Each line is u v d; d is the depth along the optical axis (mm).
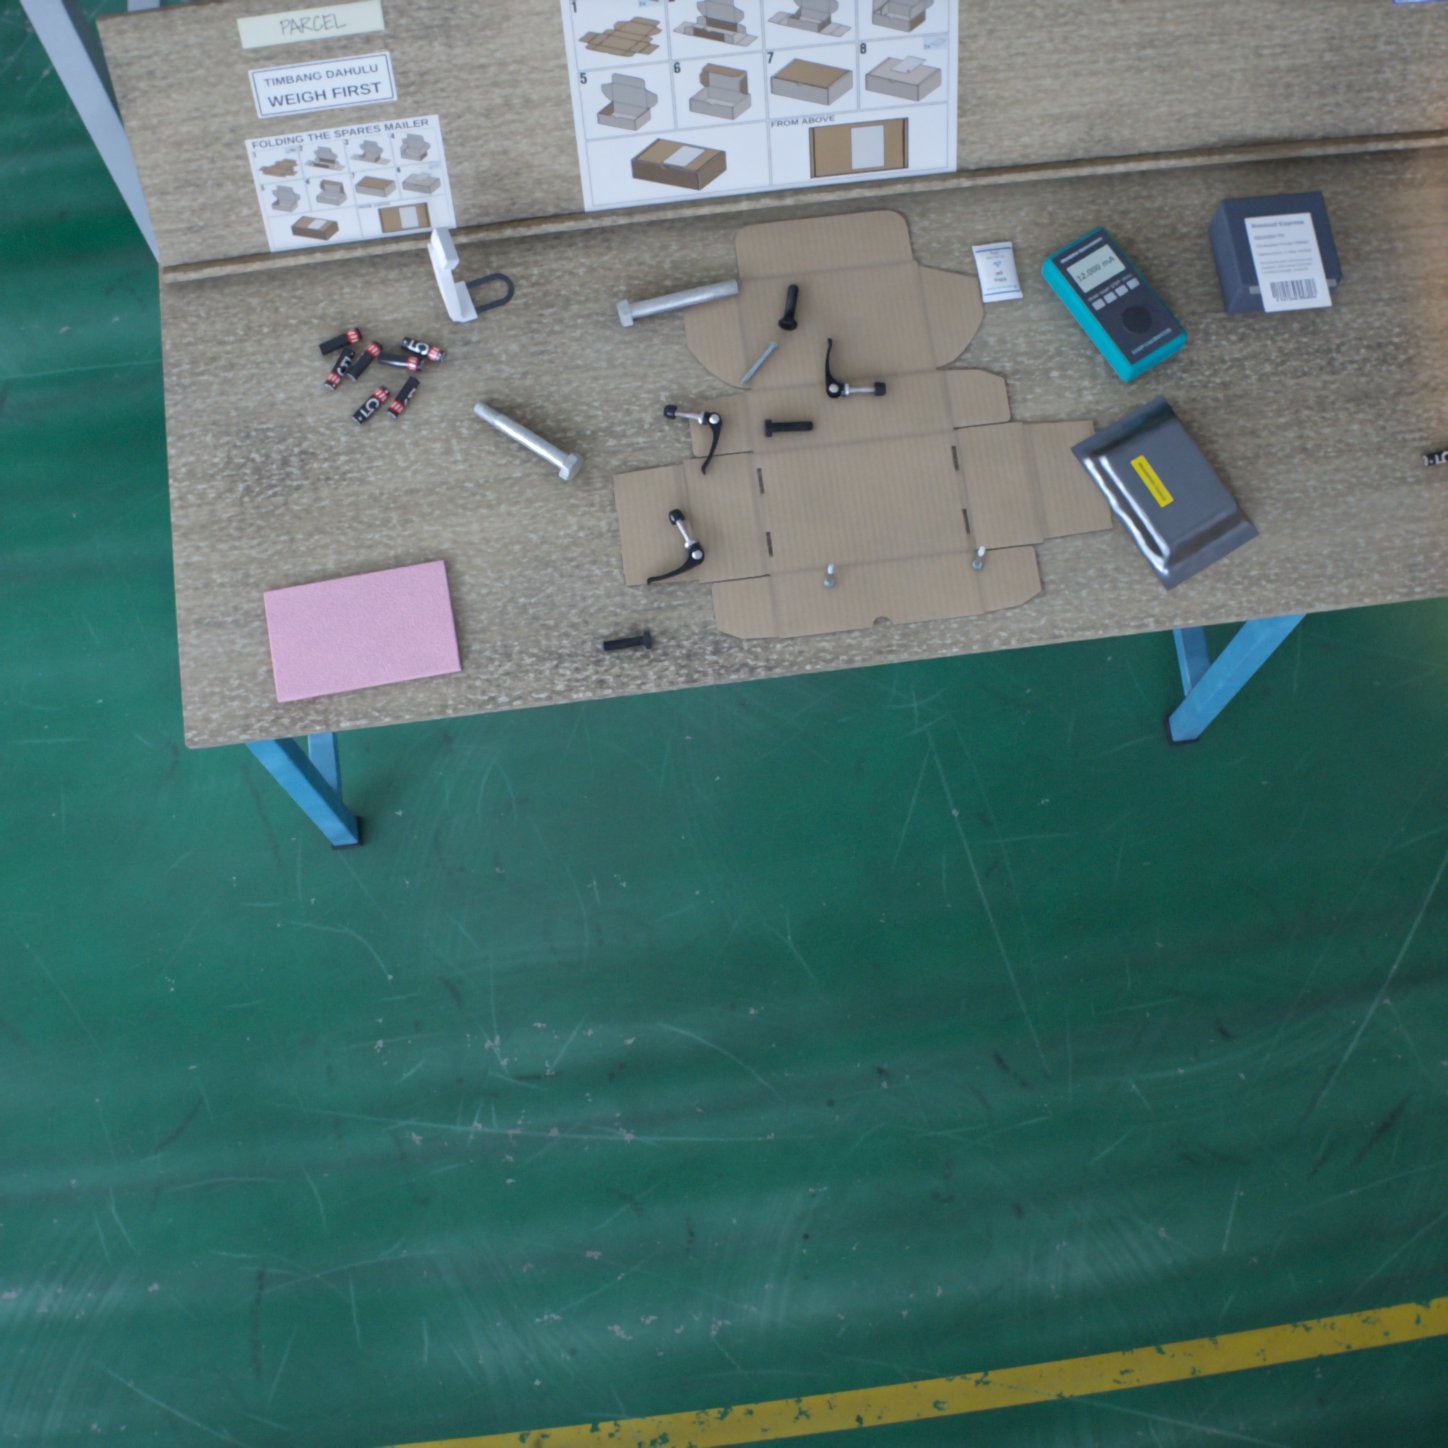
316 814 2871
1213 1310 2926
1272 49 2350
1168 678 3145
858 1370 2908
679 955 3048
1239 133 2431
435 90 2283
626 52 2275
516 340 2411
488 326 2415
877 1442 2885
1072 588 2340
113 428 3241
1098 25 2308
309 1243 2950
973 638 2327
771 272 2428
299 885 3072
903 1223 2957
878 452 2375
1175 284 2428
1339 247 2441
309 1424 2889
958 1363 2910
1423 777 3109
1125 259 2393
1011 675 3146
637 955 3048
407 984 3038
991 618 2332
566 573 2345
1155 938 3053
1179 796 3102
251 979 3039
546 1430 2888
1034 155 2428
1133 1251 2946
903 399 2390
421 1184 2970
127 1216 2957
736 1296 2933
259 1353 2912
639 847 3085
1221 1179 2970
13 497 3215
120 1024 3023
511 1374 2907
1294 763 3114
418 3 2203
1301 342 2412
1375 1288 2931
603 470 2373
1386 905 3063
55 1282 2934
